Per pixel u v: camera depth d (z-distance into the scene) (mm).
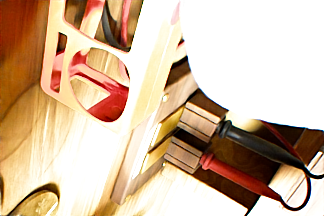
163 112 336
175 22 156
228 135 369
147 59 157
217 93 51
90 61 225
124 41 237
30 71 186
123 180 373
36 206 257
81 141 272
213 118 360
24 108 198
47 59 182
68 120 241
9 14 156
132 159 356
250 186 382
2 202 231
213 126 363
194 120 371
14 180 228
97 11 188
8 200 235
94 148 298
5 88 178
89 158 300
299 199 491
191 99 369
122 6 221
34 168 240
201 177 500
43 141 231
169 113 352
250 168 534
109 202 404
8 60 170
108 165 343
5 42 163
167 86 314
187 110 370
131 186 381
